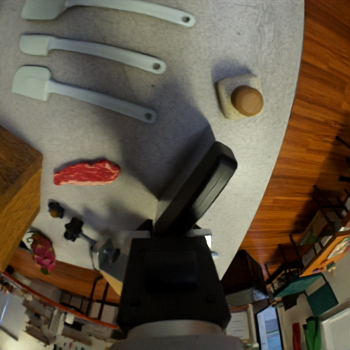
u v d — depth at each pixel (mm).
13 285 1127
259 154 247
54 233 390
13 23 111
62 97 201
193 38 164
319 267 1113
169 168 265
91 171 259
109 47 161
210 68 184
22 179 207
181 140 239
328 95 784
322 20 510
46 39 138
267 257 1771
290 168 1104
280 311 1977
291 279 1279
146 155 254
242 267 1511
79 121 223
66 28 144
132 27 154
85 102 208
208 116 219
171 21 147
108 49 162
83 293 3006
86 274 2256
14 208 205
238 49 168
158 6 134
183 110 216
